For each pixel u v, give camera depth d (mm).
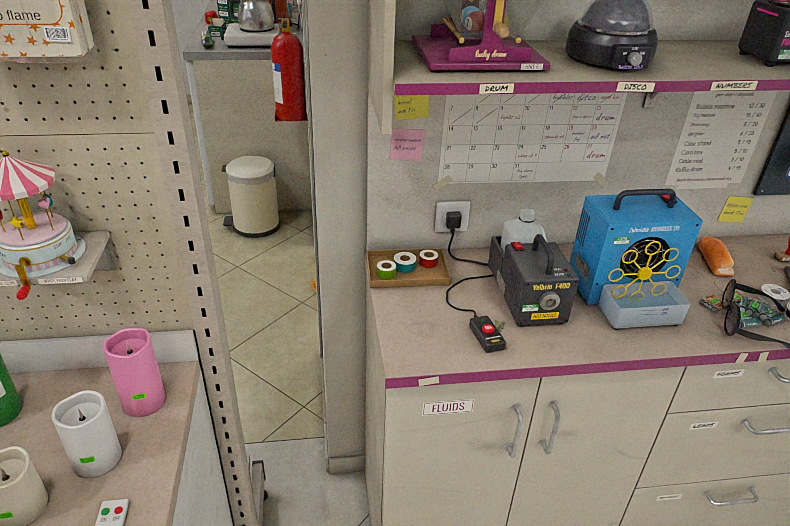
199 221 1029
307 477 2022
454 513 1496
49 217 904
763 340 1261
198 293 1185
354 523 1890
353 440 1967
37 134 911
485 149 1403
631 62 1066
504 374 1204
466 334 1280
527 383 1260
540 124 1386
